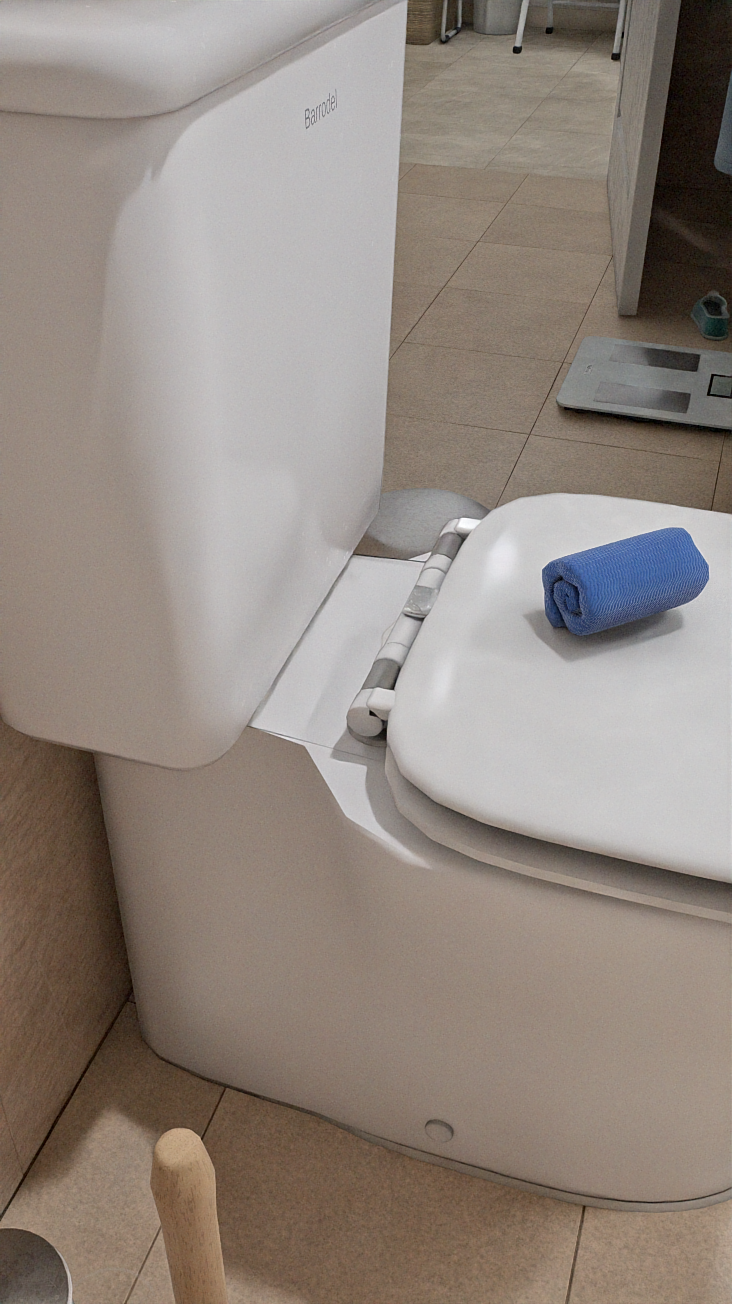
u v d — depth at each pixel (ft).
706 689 2.322
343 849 2.337
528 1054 2.706
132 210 1.622
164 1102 3.264
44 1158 3.133
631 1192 2.998
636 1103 2.749
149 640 2.090
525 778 2.126
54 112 1.541
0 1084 2.875
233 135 1.746
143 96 1.520
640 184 7.223
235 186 1.789
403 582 2.896
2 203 1.659
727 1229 2.993
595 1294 2.866
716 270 8.434
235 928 2.877
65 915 3.040
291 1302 2.847
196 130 1.630
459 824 2.150
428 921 2.311
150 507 1.916
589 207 9.561
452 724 2.238
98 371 1.780
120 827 2.846
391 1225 2.996
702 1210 3.031
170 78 1.531
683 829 2.035
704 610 2.533
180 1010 3.172
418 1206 3.036
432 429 6.462
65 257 1.680
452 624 2.489
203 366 1.820
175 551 1.975
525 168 10.425
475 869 2.163
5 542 2.051
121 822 2.827
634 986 2.284
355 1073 3.034
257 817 2.620
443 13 14.480
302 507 2.418
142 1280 2.886
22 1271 2.428
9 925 2.771
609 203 9.448
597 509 2.872
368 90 2.282
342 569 2.940
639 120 7.306
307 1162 3.128
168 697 2.167
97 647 2.139
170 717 2.198
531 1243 2.962
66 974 3.110
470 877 2.163
